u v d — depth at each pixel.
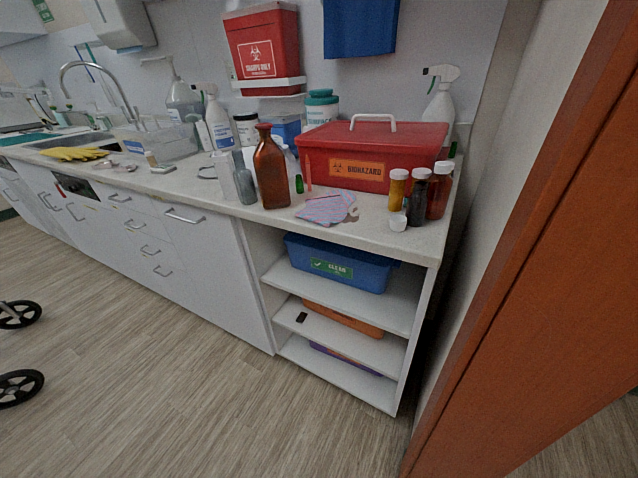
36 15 1.572
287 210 0.600
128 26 1.113
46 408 1.116
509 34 0.659
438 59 0.748
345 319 0.917
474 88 0.743
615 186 0.188
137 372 1.218
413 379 1.102
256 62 0.909
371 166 0.598
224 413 1.044
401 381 0.755
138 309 1.552
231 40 0.910
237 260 0.810
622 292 0.223
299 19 0.871
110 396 1.136
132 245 1.255
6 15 1.480
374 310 0.715
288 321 0.982
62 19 1.490
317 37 0.873
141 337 1.382
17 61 2.011
